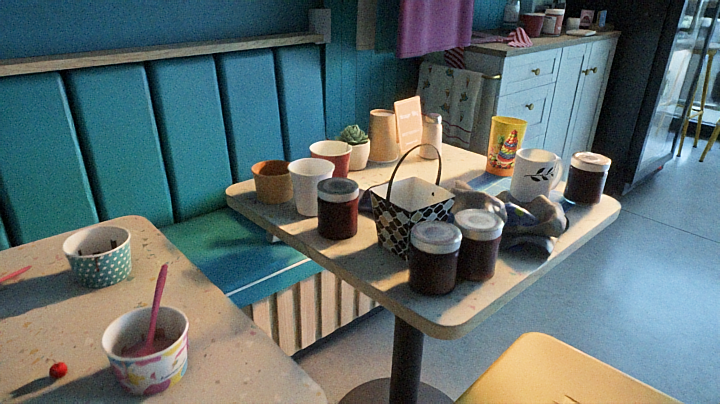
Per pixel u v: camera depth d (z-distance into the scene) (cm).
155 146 145.4
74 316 69.2
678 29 240.1
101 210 140.7
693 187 301.9
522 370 103.4
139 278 77.6
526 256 85.8
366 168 120.1
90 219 138.4
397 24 173.4
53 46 129.2
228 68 154.6
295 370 61.1
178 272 79.3
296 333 153.4
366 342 174.1
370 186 110.7
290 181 101.6
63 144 129.3
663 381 160.6
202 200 160.4
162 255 83.6
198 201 159.5
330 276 153.1
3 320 68.1
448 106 211.4
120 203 142.8
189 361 62.0
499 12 249.3
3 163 121.5
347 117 204.1
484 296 75.4
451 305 73.2
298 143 179.7
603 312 191.8
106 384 58.4
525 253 86.7
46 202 130.0
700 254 231.9
